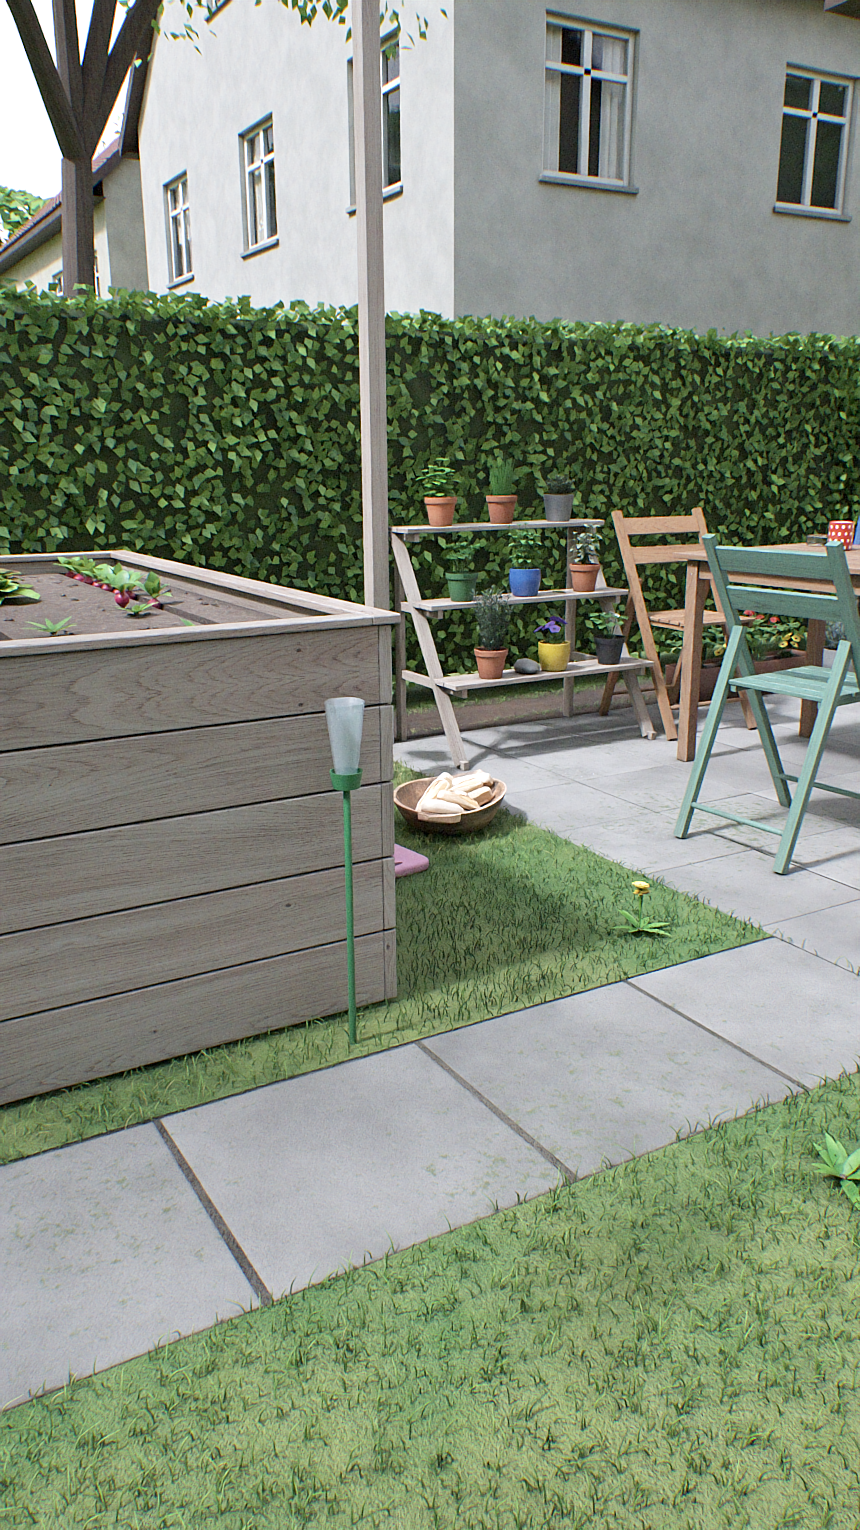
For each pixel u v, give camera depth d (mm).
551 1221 1614
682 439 5452
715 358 5443
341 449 4580
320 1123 1866
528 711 4884
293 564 4541
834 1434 1276
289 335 4352
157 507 4259
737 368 5525
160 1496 1195
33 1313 1462
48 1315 1458
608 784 3785
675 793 3679
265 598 2520
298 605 2325
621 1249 1567
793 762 4042
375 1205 1661
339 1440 1270
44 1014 1911
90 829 1894
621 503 5326
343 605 2190
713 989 2323
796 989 2323
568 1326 1430
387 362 4523
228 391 4257
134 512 4221
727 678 3194
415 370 4633
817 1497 1200
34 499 4036
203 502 4276
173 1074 1990
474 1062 2048
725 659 3210
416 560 4828
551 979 2374
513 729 4568
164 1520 1169
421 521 4831
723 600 3178
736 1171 1699
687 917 2689
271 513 4490
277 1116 1887
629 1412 1304
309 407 4419
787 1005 2255
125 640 1826
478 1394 1329
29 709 1786
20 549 4049
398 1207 1657
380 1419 1296
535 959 2469
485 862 3024
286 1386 1343
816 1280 1509
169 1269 1537
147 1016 2007
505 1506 1190
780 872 2947
